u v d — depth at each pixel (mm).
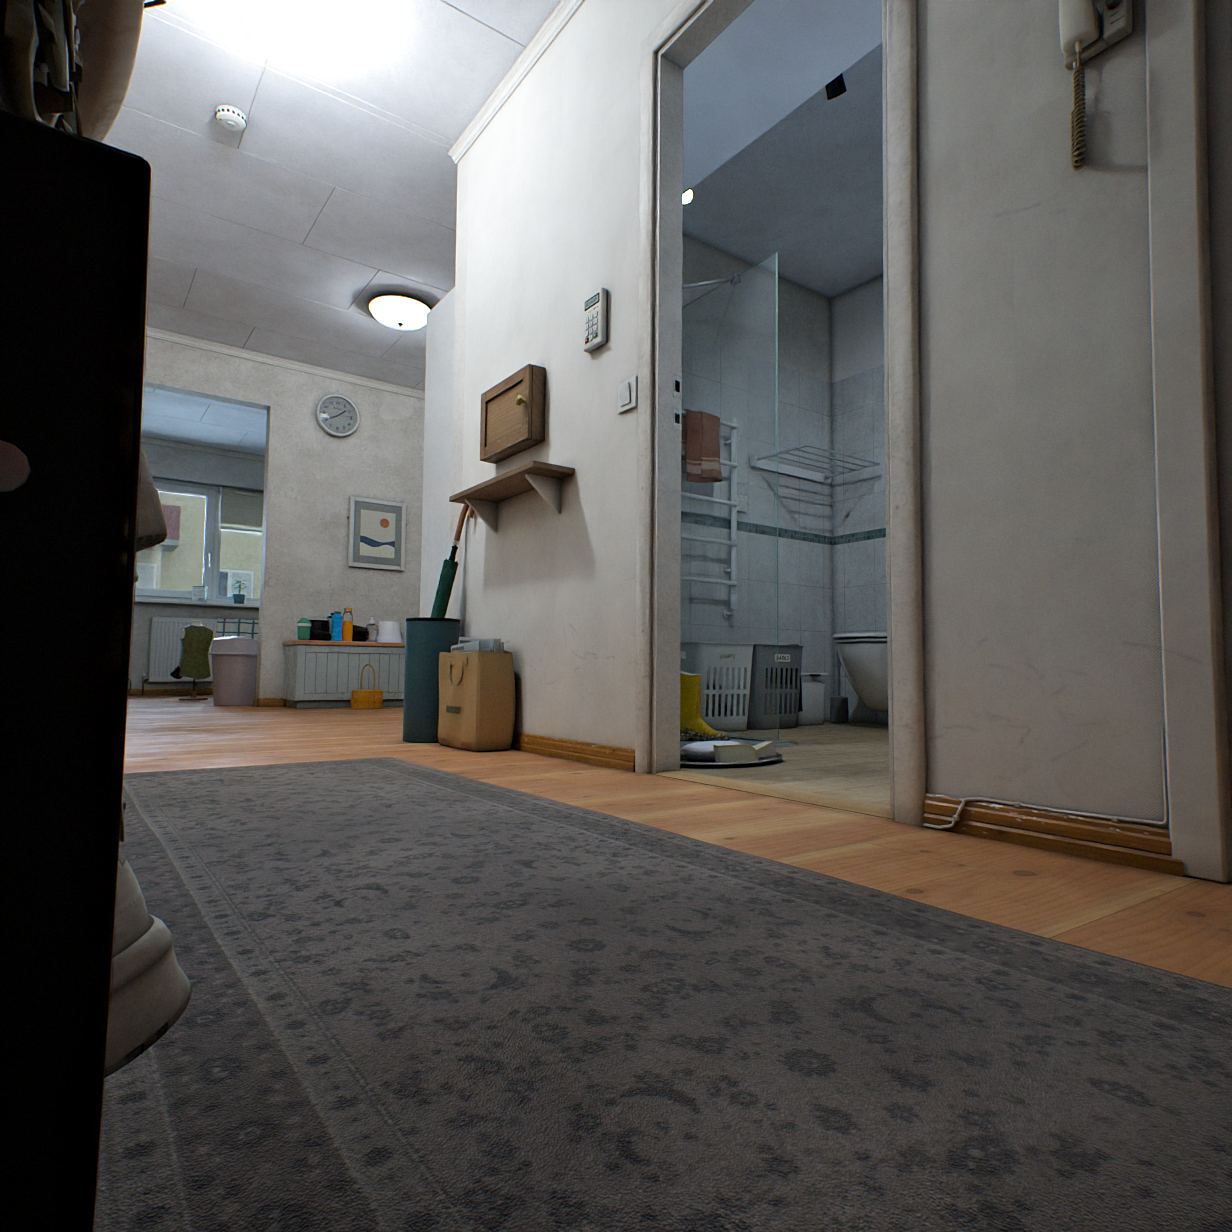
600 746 2200
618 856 1105
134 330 165
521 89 2810
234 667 5410
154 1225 377
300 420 5531
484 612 2867
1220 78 1103
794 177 3415
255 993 637
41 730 152
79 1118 153
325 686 5168
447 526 3486
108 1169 417
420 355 5372
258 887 938
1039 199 1271
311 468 5559
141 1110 471
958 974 691
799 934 789
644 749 2027
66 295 158
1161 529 1097
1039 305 1261
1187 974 713
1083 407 1199
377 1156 427
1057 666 1211
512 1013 600
